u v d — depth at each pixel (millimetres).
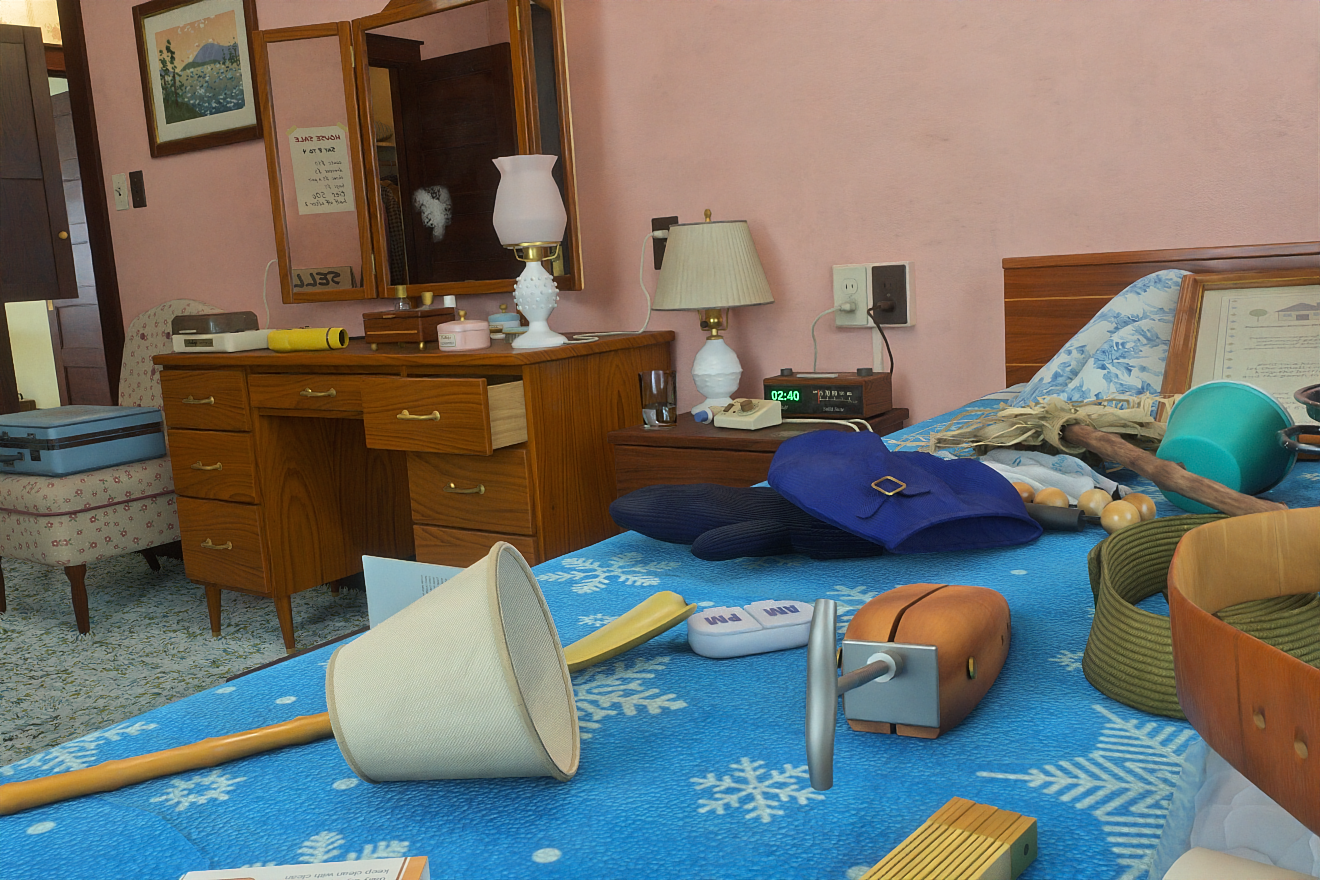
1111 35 1964
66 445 3028
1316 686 271
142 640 3036
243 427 2705
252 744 630
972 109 2120
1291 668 284
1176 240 1957
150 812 578
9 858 539
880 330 2157
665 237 2535
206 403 2775
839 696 670
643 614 763
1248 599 559
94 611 3340
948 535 929
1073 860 481
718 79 2414
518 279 2284
